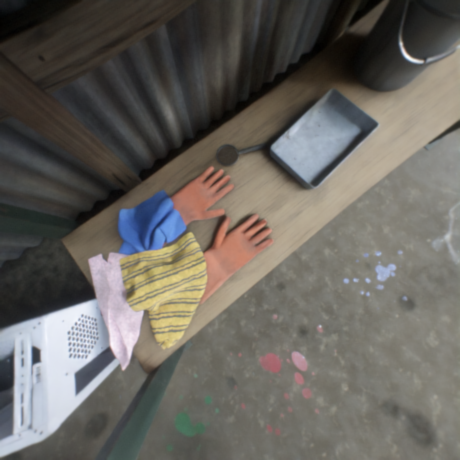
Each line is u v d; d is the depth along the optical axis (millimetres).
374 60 556
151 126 628
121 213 534
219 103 744
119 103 514
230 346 674
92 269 514
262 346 674
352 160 570
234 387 654
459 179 773
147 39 449
